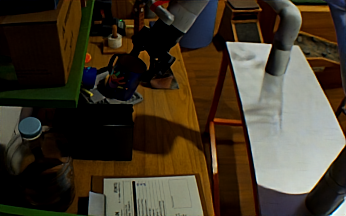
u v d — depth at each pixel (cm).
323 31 205.2
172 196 74.6
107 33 146.3
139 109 104.0
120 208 75.4
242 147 169.2
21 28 39.3
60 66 41.7
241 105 110.7
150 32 74.5
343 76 53.3
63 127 84.4
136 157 88.3
